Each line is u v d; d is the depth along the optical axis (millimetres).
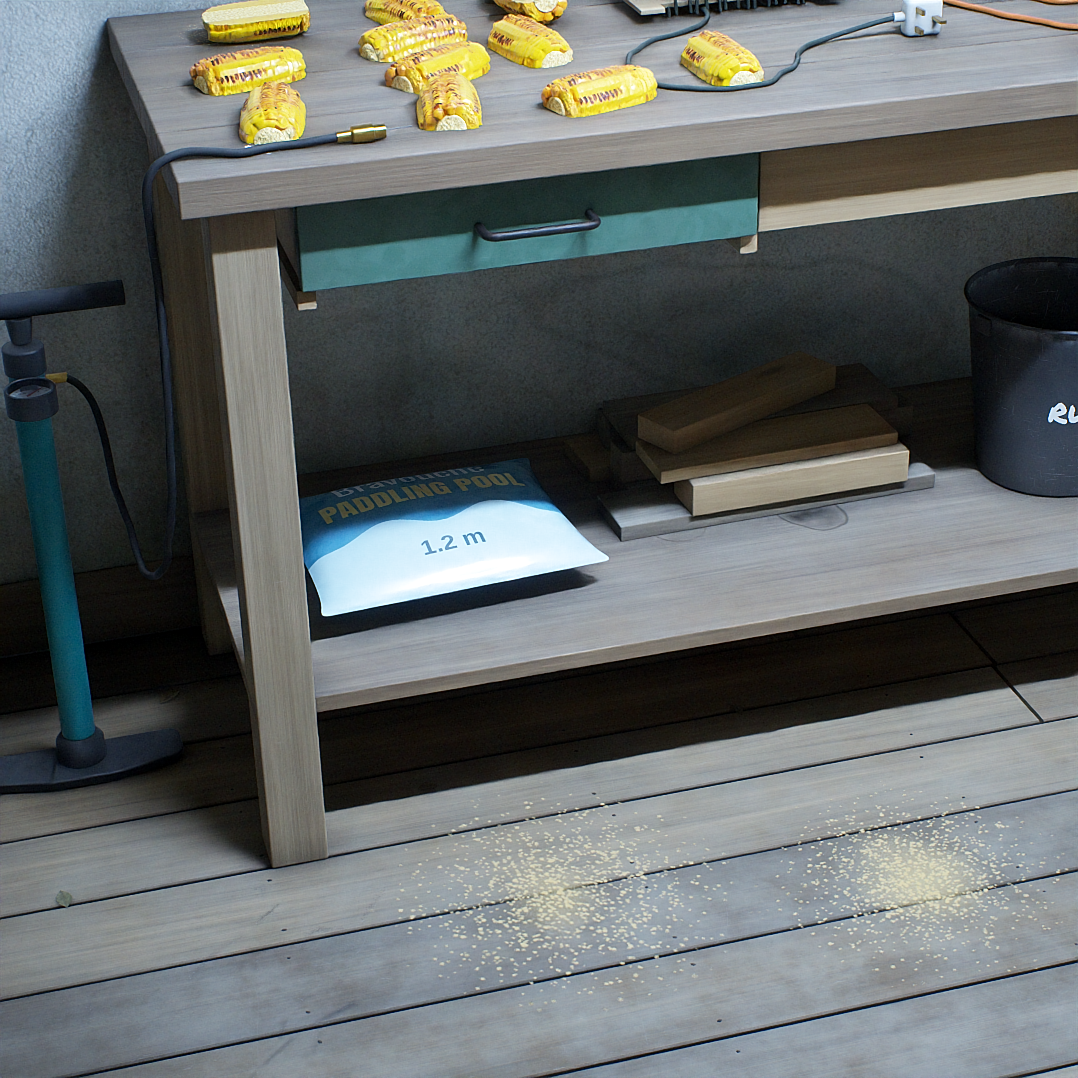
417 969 2420
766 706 2871
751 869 2563
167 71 2451
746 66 2351
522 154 2220
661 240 2351
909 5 2484
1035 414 2813
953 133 2401
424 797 2703
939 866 2560
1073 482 2862
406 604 2673
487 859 2591
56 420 2877
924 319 3178
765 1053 2291
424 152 2192
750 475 2806
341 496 2760
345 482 2960
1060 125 2434
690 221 2351
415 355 2978
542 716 2856
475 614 2649
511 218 2291
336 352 2944
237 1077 2276
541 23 2566
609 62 2445
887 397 2958
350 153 2193
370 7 2620
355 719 2858
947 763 2743
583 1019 2343
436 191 2254
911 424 2992
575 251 2329
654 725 2834
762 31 2539
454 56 2386
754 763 2752
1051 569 2714
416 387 3001
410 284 2928
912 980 2385
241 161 2179
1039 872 2546
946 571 2715
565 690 2909
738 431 2877
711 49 2381
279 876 2571
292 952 2449
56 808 2699
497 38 2484
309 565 2664
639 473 2891
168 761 2771
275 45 2532
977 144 2416
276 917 2505
